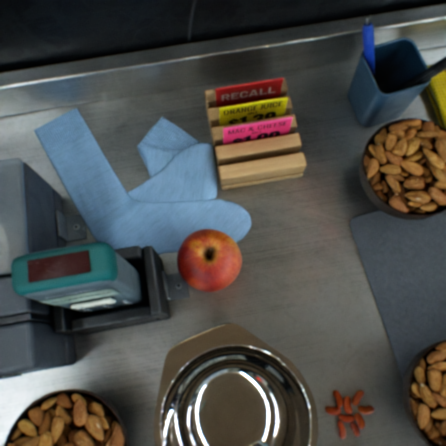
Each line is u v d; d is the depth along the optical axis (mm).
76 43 512
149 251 456
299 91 588
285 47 545
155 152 555
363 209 545
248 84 514
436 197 476
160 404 429
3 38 485
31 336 397
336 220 542
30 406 432
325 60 587
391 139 496
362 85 524
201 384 485
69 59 536
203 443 472
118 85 558
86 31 497
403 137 503
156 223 535
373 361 499
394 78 564
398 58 539
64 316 441
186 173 552
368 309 514
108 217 536
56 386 492
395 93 491
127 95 582
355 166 560
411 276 521
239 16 518
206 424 480
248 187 553
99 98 578
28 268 327
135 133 573
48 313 442
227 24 527
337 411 480
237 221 539
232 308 514
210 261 465
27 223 435
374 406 486
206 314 513
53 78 526
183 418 469
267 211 545
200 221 539
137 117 579
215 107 559
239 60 554
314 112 580
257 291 519
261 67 576
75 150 564
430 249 529
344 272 525
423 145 507
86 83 543
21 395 490
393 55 535
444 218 539
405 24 545
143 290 467
